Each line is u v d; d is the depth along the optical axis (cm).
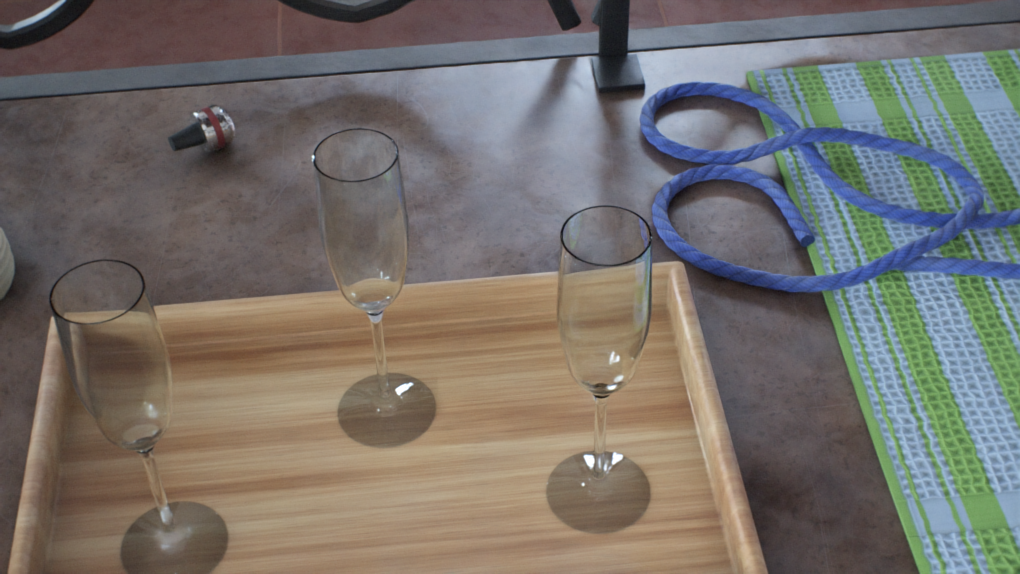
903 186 115.2
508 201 115.3
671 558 90.1
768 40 131.9
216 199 116.3
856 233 111.4
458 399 99.7
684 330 99.9
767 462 96.3
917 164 117.0
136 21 242.6
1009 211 111.1
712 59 128.2
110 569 90.4
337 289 108.7
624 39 126.8
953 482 94.4
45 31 124.7
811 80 125.2
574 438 97.0
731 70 127.0
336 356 102.8
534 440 97.0
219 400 100.1
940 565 89.9
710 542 90.9
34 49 237.5
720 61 128.0
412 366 101.9
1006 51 127.6
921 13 134.3
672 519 92.2
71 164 119.8
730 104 123.6
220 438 97.7
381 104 124.6
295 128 122.5
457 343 103.4
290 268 110.4
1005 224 110.9
